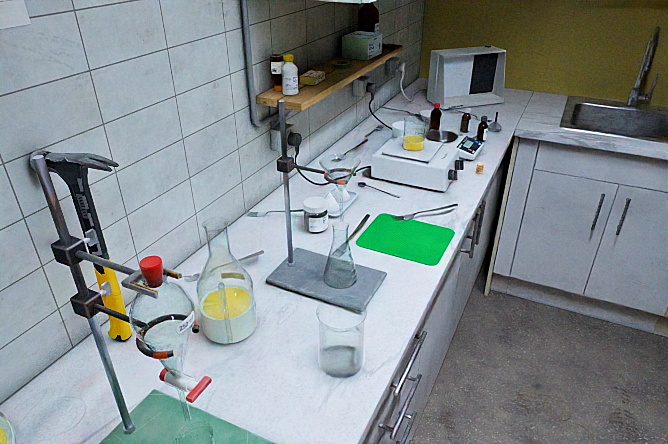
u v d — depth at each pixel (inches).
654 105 90.79
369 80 77.72
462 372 83.14
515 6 93.25
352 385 36.17
